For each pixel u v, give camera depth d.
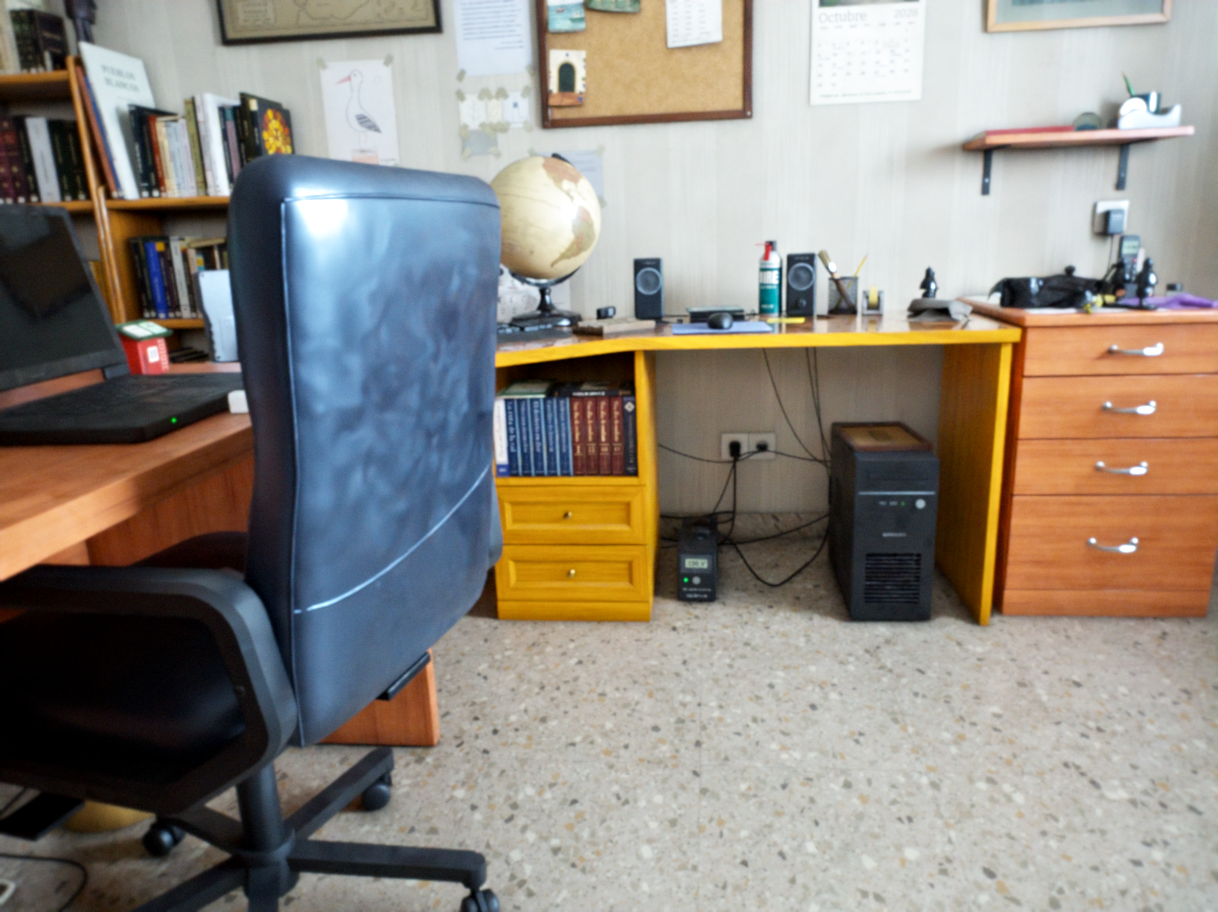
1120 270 1.949
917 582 2.033
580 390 1.992
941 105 2.317
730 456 2.594
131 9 2.462
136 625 0.976
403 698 1.600
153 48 2.484
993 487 1.945
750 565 2.454
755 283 2.485
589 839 1.363
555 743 1.625
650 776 1.516
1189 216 2.326
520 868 1.306
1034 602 2.070
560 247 2.115
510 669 1.910
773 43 2.319
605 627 2.098
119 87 2.369
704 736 1.631
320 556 0.786
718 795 1.459
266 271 0.695
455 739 1.650
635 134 2.413
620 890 1.255
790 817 1.398
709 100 2.361
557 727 1.678
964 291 2.433
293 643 0.788
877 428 2.243
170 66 2.492
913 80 2.304
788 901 1.223
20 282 1.089
